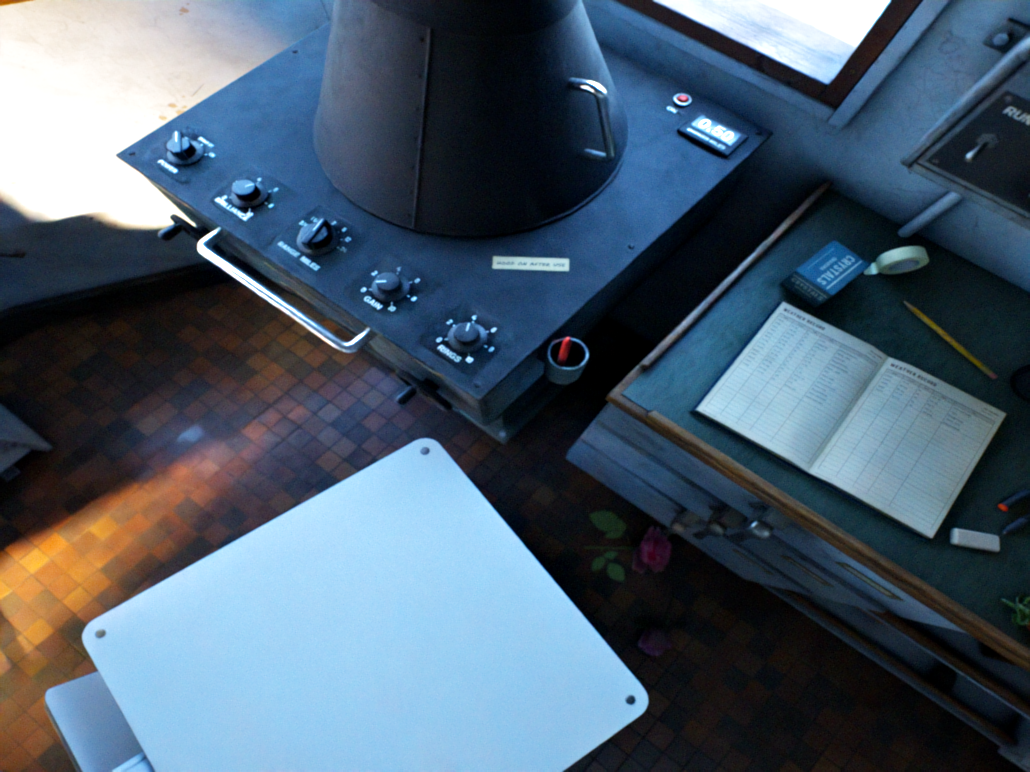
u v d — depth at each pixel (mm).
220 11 911
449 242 725
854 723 1392
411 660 649
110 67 948
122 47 921
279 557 684
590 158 681
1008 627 652
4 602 1443
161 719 624
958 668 999
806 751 1370
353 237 725
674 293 1398
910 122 705
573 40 573
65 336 1694
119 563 1481
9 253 1401
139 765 609
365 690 638
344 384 1661
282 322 1725
